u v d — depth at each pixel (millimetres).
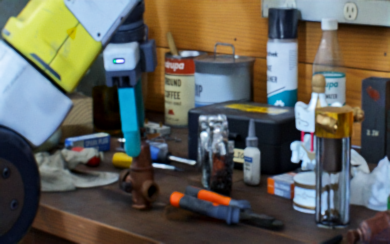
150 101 2392
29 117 970
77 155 1677
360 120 1448
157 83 2372
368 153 1836
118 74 1425
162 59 2355
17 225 970
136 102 1471
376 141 1827
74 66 990
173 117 2181
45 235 1561
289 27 1975
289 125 1750
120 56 1418
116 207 1514
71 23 986
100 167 1784
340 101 1899
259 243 1340
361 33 1962
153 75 2380
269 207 1526
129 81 1453
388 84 1824
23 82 959
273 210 1509
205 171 1561
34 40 968
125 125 1472
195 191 1498
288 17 1973
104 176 1707
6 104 952
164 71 2353
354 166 1733
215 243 1338
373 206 1523
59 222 1496
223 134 1516
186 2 2289
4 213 957
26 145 964
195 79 2049
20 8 2670
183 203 1450
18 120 963
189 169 1778
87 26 993
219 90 2006
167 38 2242
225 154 1484
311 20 2011
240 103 1908
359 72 1971
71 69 988
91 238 1445
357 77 1975
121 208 1509
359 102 1975
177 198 1459
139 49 1456
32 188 972
